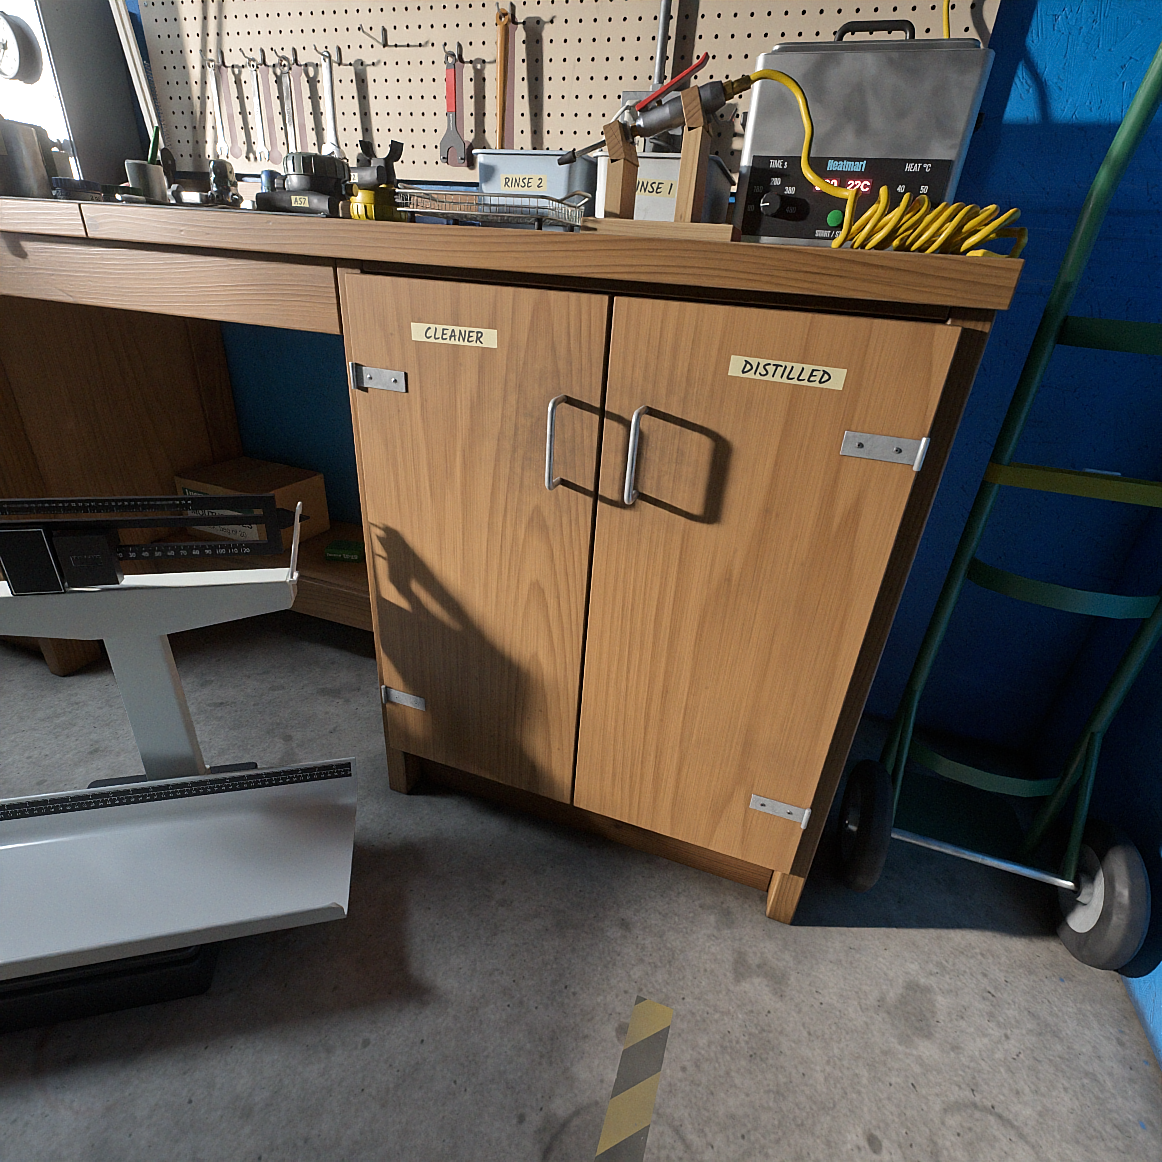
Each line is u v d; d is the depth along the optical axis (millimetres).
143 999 771
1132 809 941
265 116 1256
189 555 817
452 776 1117
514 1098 718
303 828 926
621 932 907
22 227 834
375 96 1174
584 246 612
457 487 787
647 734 848
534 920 915
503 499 772
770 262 566
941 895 999
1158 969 824
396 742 1029
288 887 839
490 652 881
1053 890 973
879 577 659
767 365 610
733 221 834
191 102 1295
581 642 822
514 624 846
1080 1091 763
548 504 754
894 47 720
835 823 1118
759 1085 746
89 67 1245
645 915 934
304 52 1181
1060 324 739
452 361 719
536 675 870
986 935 941
